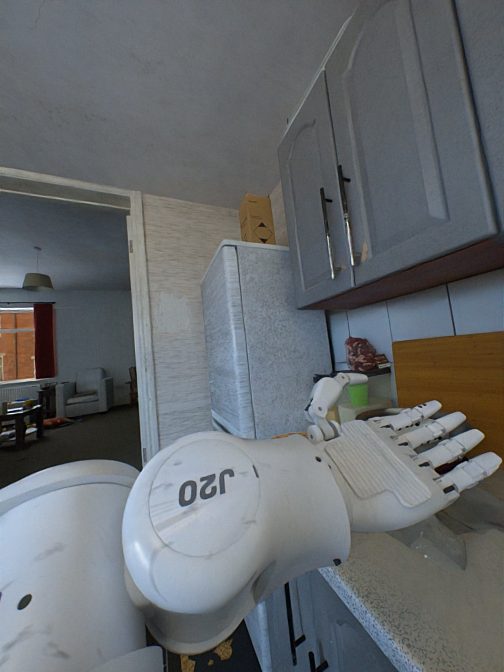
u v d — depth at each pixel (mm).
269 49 872
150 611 107
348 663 403
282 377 999
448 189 436
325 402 214
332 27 831
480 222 397
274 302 1027
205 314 1356
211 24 790
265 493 114
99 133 1116
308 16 797
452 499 169
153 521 98
